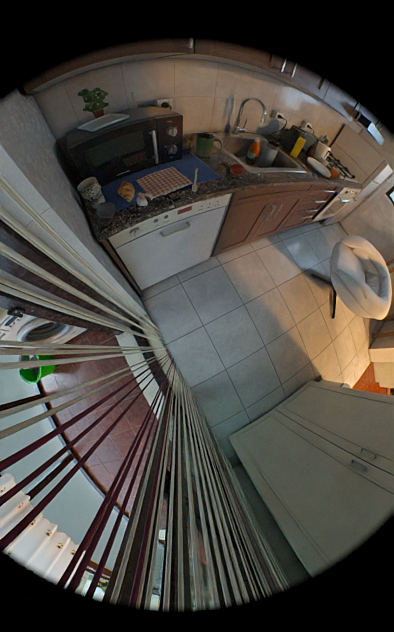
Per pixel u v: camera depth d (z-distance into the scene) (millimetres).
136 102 334
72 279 449
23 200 85
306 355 1371
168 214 647
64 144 408
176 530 207
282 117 434
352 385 1314
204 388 1346
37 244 105
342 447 448
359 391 669
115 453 1264
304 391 1168
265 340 1391
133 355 1350
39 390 1293
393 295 1124
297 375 1349
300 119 433
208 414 1317
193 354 1380
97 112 316
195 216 742
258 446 903
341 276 994
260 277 1462
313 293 1447
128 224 548
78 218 426
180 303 1431
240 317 1416
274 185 595
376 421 381
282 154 639
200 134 494
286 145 629
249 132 667
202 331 1402
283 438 834
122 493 1192
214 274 1463
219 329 1404
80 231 401
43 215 235
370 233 1152
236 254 1489
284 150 643
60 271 386
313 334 1395
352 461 322
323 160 569
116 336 1370
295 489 424
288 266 1480
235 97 351
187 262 1228
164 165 581
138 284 1189
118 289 742
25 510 322
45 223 125
